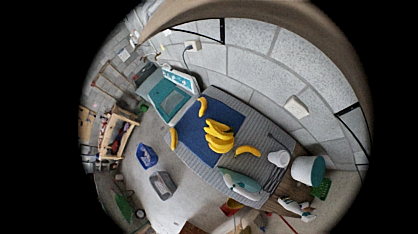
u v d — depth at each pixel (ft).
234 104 1.709
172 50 1.354
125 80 2.324
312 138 1.039
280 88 0.912
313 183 0.617
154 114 4.826
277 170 1.217
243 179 1.054
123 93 2.645
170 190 2.578
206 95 1.794
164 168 3.584
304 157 1.102
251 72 1.015
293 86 0.735
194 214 2.639
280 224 0.986
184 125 1.546
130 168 3.134
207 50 1.020
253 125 1.552
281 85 0.862
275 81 0.880
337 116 0.377
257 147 1.408
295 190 1.046
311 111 0.750
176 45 1.125
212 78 1.740
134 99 3.822
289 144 1.407
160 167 3.577
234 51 0.834
